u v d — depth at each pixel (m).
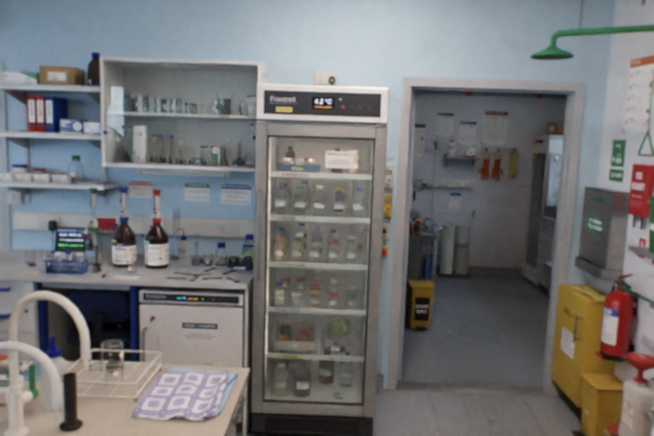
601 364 3.461
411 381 4.135
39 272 3.274
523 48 3.677
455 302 6.255
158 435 1.538
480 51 3.685
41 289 3.236
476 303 6.244
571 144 3.741
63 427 1.540
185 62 3.396
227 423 1.615
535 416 3.659
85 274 3.263
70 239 3.766
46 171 3.838
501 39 3.673
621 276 3.206
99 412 1.654
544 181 6.871
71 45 3.727
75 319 1.418
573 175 3.767
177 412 1.625
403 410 3.681
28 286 3.199
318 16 3.675
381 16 3.668
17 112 3.790
